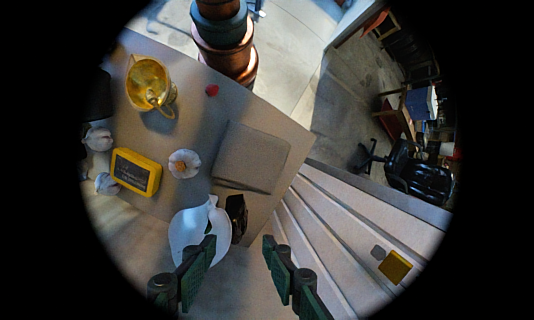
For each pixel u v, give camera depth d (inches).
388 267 3.64
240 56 22.27
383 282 3.85
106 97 4.53
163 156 7.53
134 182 6.17
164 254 6.08
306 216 12.86
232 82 7.94
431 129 69.08
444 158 48.39
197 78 7.22
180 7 24.51
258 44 35.41
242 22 15.09
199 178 8.57
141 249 5.22
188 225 7.70
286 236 14.31
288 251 3.20
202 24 13.08
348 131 52.67
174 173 6.20
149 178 6.50
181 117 7.45
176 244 6.16
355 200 8.78
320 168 14.99
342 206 9.99
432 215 3.59
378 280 4.30
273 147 9.15
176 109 7.24
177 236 6.72
